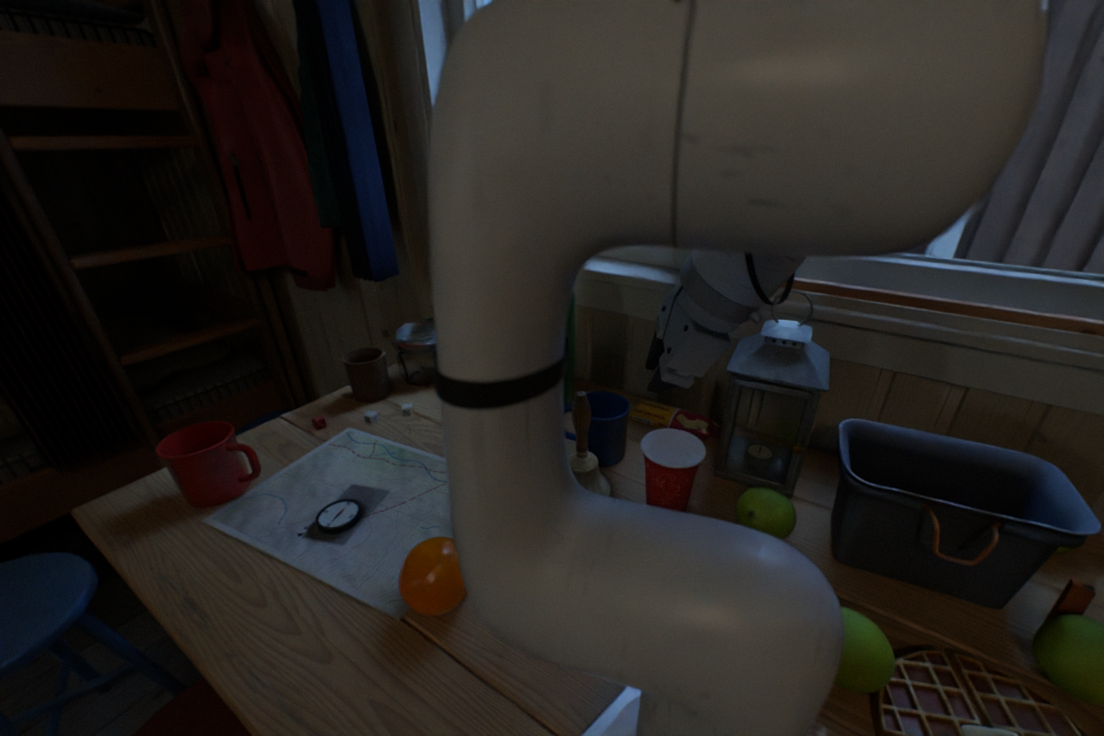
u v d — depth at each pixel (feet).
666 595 0.613
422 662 1.472
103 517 2.022
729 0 0.368
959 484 1.767
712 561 0.632
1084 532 1.353
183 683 3.736
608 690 1.399
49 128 5.377
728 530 0.685
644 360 2.922
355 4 3.043
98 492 4.305
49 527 5.205
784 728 0.603
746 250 0.495
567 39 0.400
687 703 0.629
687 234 0.475
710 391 2.782
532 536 0.648
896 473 1.847
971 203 0.389
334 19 2.592
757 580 0.610
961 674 1.399
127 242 6.177
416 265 3.779
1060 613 1.483
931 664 1.413
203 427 2.150
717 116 0.381
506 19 0.424
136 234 6.249
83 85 3.614
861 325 2.123
